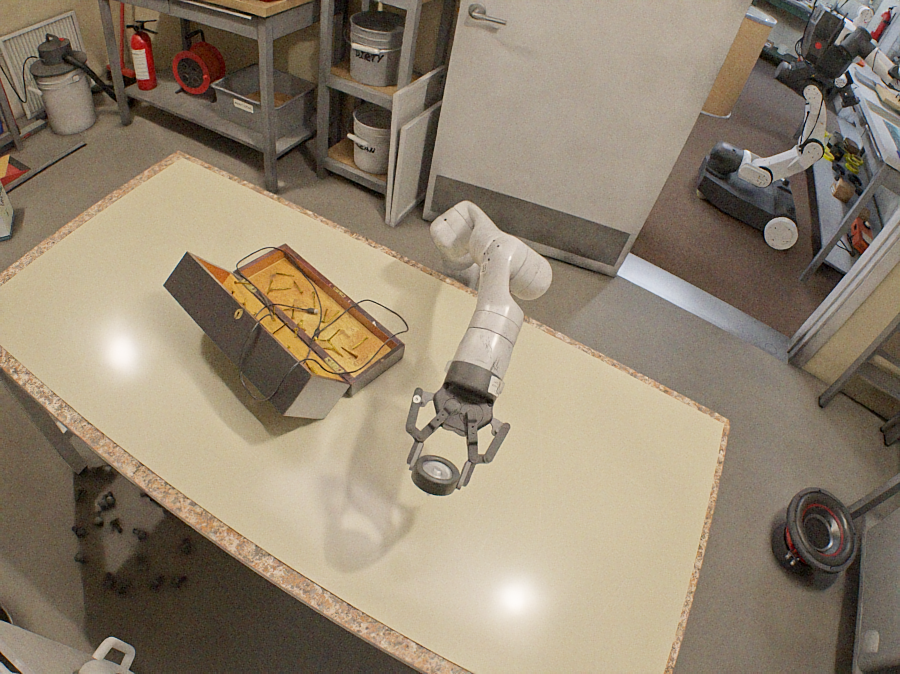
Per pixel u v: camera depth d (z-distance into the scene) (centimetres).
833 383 218.1
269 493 85.3
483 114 204.5
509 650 76.3
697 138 370.3
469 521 88.5
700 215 301.5
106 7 213.6
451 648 75.2
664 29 163.1
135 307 103.0
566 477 96.7
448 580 81.7
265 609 138.7
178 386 94.1
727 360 230.3
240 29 189.6
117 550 139.2
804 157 269.4
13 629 71.2
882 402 223.1
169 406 91.3
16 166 231.7
